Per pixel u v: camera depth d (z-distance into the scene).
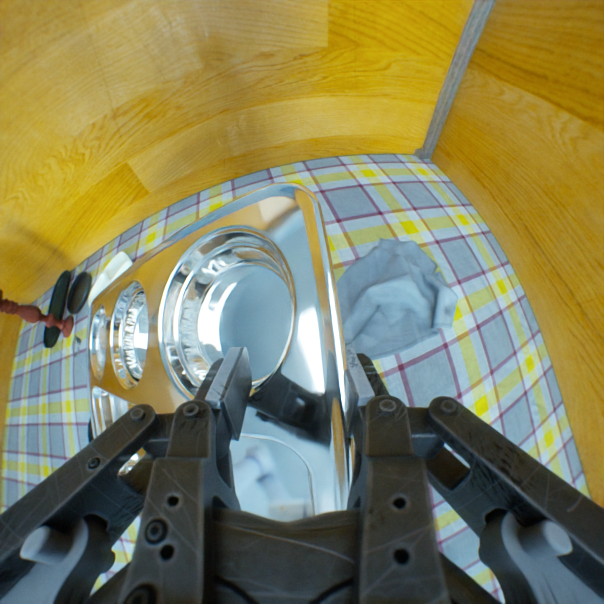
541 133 0.150
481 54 0.154
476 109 0.238
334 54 0.211
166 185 0.415
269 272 0.130
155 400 0.110
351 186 0.439
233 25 0.139
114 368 0.146
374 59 0.219
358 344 0.309
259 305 0.128
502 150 0.239
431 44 0.176
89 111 0.163
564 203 0.164
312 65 0.231
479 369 0.279
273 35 0.166
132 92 0.176
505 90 0.162
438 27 0.146
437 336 0.311
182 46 0.145
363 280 0.343
